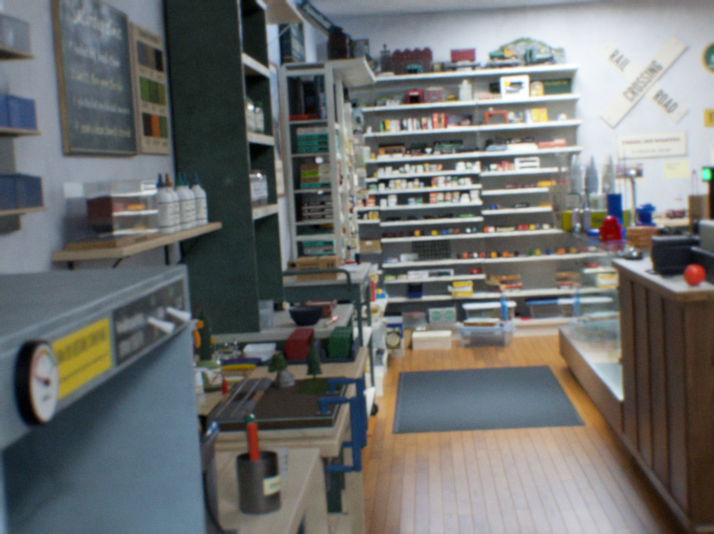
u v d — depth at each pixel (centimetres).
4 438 75.0
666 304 404.1
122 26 312.5
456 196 898.9
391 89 919.0
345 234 761.5
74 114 265.1
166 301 122.8
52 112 254.9
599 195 685.1
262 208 397.3
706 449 379.9
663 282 402.5
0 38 204.4
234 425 249.7
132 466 136.0
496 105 915.5
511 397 660.9
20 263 230.0
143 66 336.4
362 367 340.8
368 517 449.6
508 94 893.3
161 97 355.9
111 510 136.7
